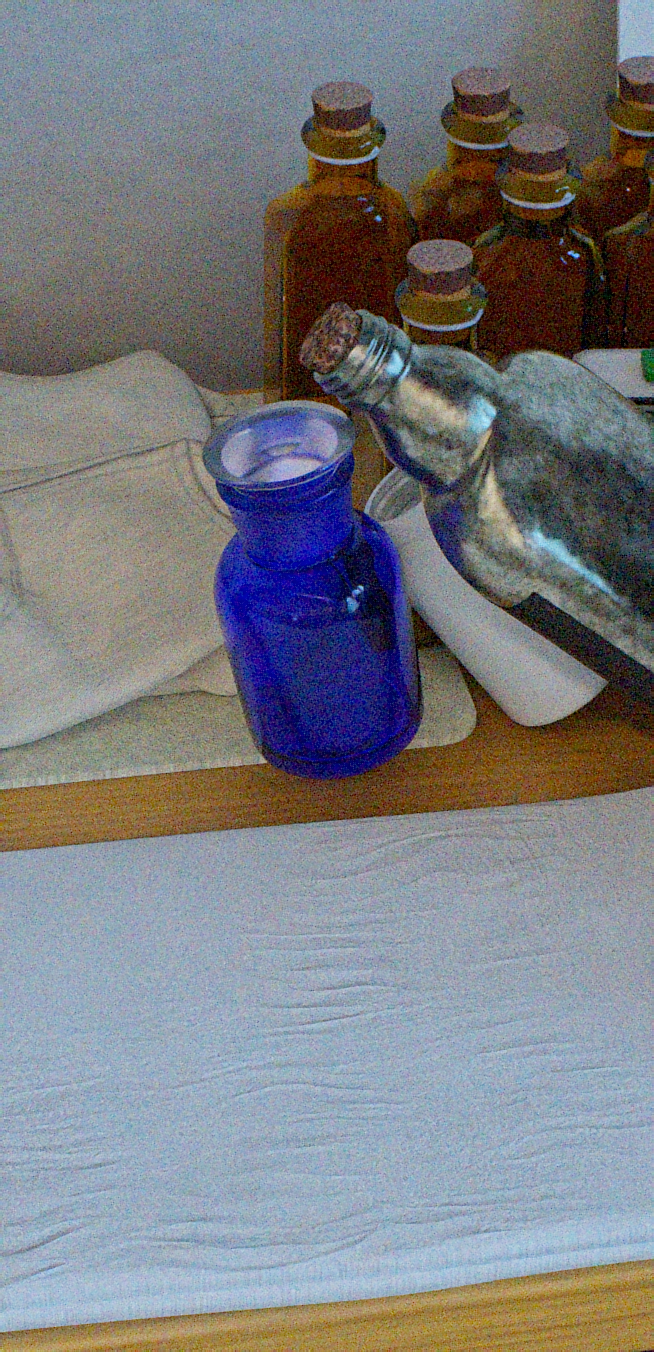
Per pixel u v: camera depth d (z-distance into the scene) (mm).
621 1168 925
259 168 1277
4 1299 892
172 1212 914
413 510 1052
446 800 1074
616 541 1021
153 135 1262
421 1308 906
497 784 1080
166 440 1194
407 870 1030
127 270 1295
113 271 1294
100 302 1301
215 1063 964
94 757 1088
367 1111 947
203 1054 967
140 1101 952
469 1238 905
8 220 1274
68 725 1087
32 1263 900
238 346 1322
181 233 1289
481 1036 972
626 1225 908
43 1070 963
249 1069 962
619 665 1030
